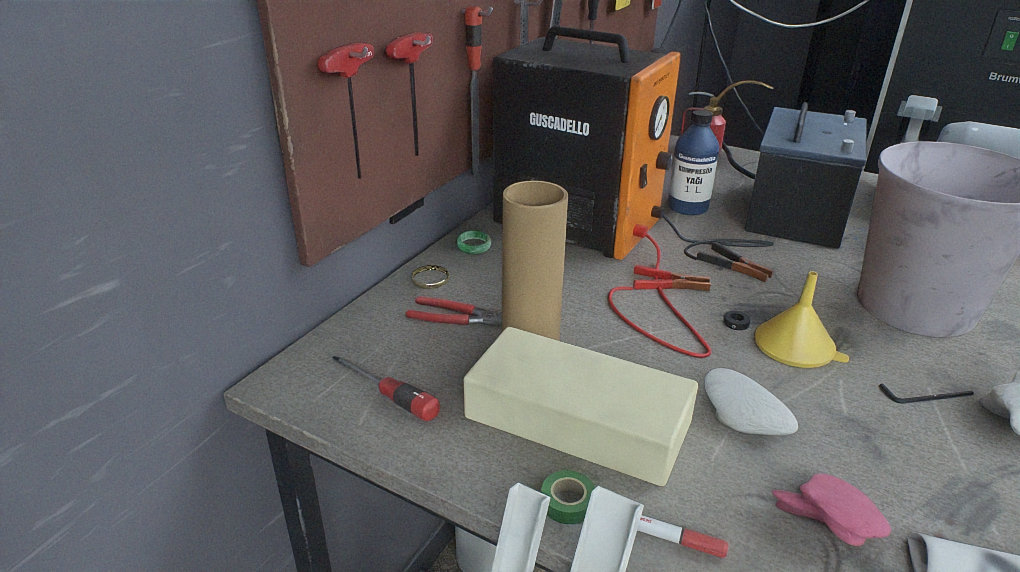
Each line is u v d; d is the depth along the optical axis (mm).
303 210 1009
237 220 947
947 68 1662
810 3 2805
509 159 1309
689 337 1100
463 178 1416
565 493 835
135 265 833
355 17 995
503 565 792
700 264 1290
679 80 2489
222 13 842
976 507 822
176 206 859
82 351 804
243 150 924
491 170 1505
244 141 921
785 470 868
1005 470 871
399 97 1127
